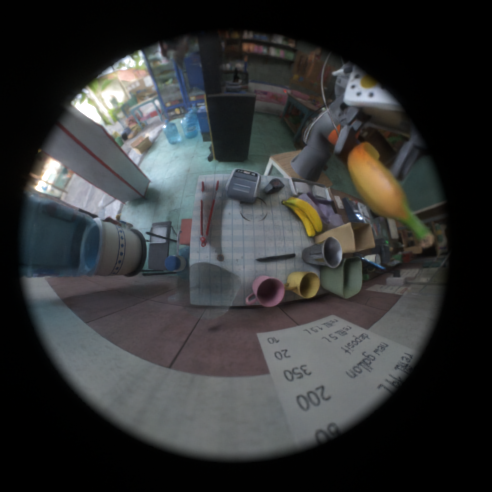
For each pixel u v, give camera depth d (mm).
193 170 1279
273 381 69
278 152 1385
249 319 254
